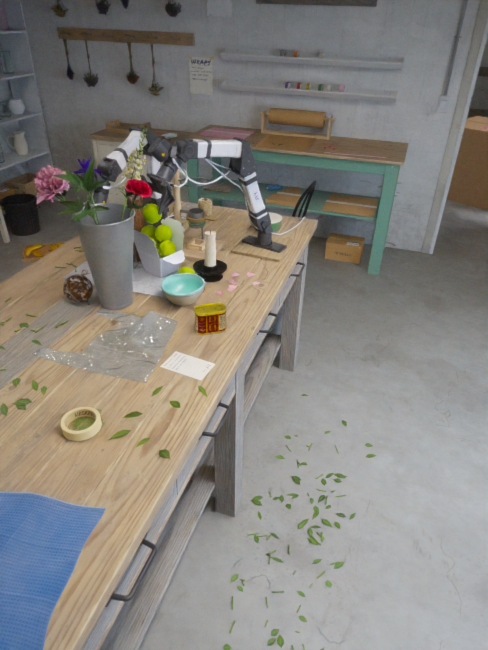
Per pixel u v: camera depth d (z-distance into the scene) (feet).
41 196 4.716
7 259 13.141
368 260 13.563
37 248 13.224
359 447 7.818
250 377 8.300
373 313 11.232
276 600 5.787
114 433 3.989
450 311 11.378
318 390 8.951
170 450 3.851
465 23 11.063
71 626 2.757
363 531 6.570
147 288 5.990
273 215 7.636
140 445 3.888
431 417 8.424
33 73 14.817
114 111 14.837
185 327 5.307
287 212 14.773
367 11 11.525
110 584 2.978
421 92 12.037
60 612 2.818
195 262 6.282
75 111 15.246
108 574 3.010
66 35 14.017
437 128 12.336
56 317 5.418
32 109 15.467
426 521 6.719
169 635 5.443
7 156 15.379
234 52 12.893
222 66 13.185
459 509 6.891
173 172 5.744
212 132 13.078
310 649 5.355
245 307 5.681
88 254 5.167
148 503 3.441
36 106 15.367
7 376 4.559
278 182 14.375
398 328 10.731
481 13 10.850
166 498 3.956
